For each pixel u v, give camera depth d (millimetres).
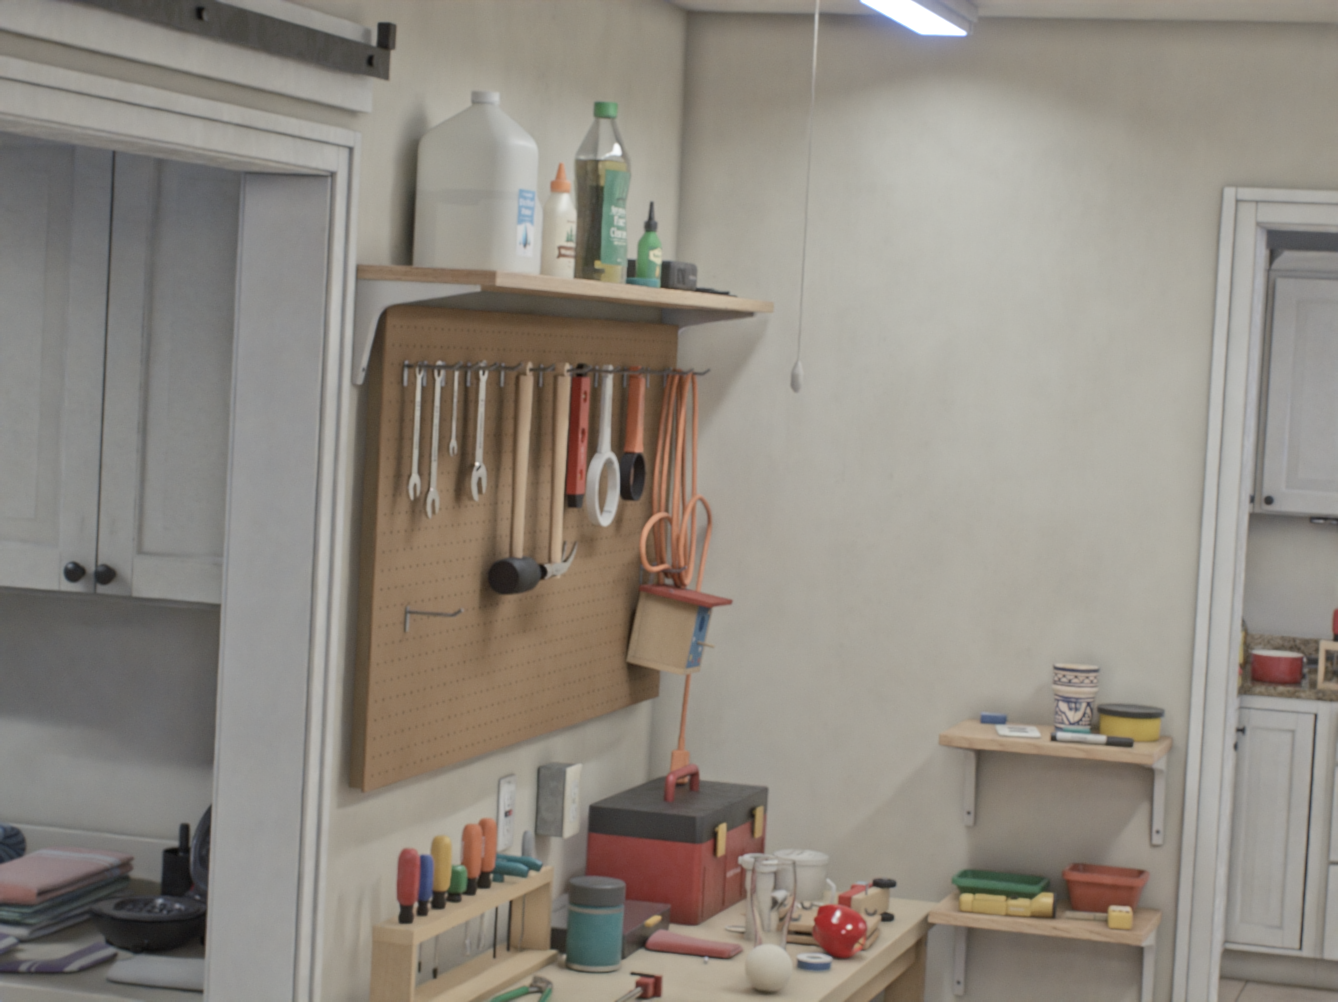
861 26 5224
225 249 4327
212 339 4338
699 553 5345
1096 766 5149
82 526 4410
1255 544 9619
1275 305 9249
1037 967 5191
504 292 4475
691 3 5183
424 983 4324
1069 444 5143
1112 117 5101
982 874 5182
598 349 4838
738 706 5334
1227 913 9052
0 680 4833
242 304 3897
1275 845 9006
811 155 5259
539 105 4597
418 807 4305
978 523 5194
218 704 3933
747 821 5102
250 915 3925
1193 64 5058
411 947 3995
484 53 4357
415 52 4104
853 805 5278
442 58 4201
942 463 5209
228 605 3919
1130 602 5122
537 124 4595
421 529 4147
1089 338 5126
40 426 4426
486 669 4435
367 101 3908
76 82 3167
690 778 5127
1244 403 5050
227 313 4330
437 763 4267
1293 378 9249
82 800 4797
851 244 5243
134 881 4752
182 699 4738
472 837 4254
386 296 3948
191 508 4358
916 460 5223
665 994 4336
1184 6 4853
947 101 5184
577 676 4847
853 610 5265
